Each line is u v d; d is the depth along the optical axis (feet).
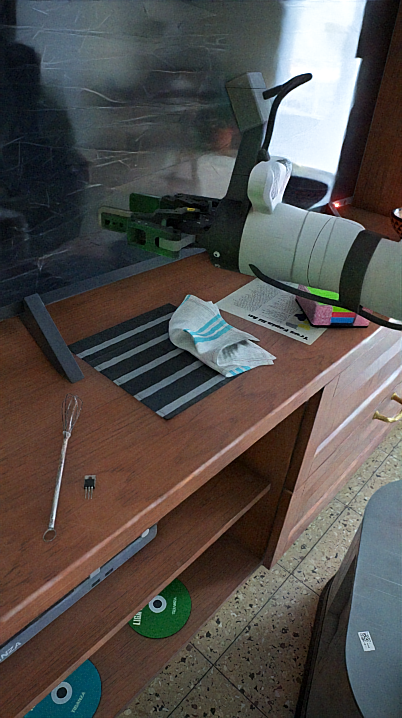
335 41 2.541
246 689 2.575
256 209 1.424
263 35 2.114
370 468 4.082
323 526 3.541
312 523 3.556
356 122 3.114
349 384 2.482
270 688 2.587
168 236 1.408
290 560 3.280
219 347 1.929
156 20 1.678
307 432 2.272
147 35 1.680
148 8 1.632
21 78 1.425
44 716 2.144
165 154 2.003
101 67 1.606
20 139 1.511
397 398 3.410
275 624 2.896
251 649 2.760
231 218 1.439
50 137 1.585
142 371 1.886
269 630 2.862
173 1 1.693
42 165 1.610
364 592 2.084
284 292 2.603
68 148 1.654
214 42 1.924
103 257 2.002
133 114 1.792
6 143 1.483
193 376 1.885
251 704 2.513
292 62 2.351
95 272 2.006
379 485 3.926
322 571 3.227
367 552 2.259
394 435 4.466
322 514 3.634
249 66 2.138
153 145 1.933
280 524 2.682
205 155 2.187
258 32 2.082
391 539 2.331
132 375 1.858
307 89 2.547
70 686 2.263
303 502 2.852
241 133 2.306
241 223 1.429
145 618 2.580
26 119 1.496
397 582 2.136
